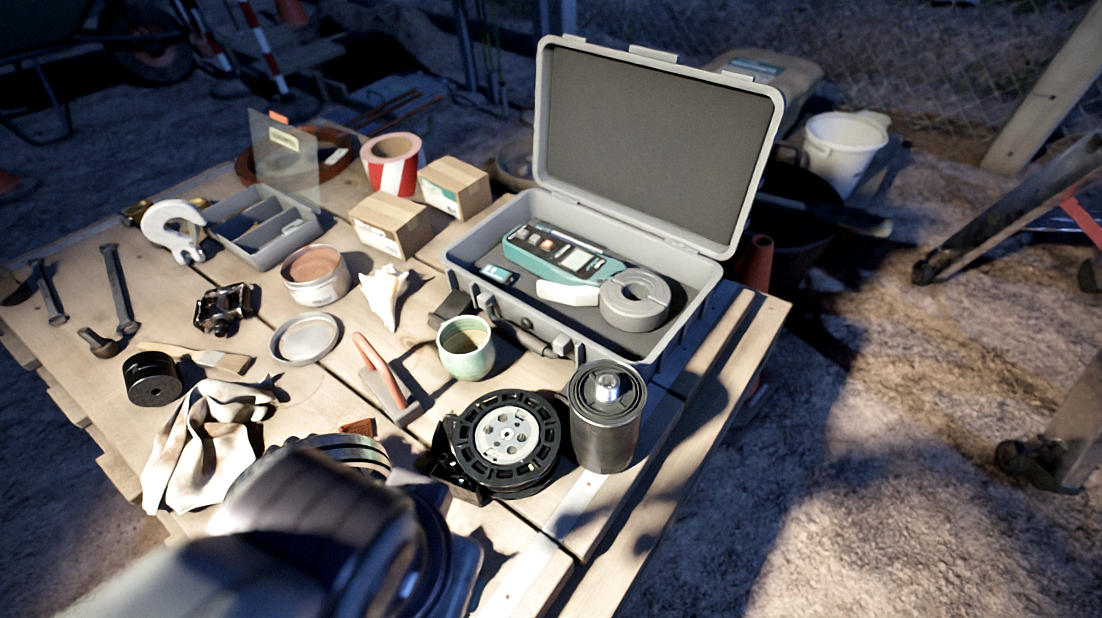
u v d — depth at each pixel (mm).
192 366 697
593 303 689
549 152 799
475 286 687
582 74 693
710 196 662
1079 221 1052
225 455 588
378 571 137
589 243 791
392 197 838
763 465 1129
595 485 551
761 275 991
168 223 909
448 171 883
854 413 1205
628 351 648
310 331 729
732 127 601
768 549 1009
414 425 615
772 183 1493
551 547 509
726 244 682
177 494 551
